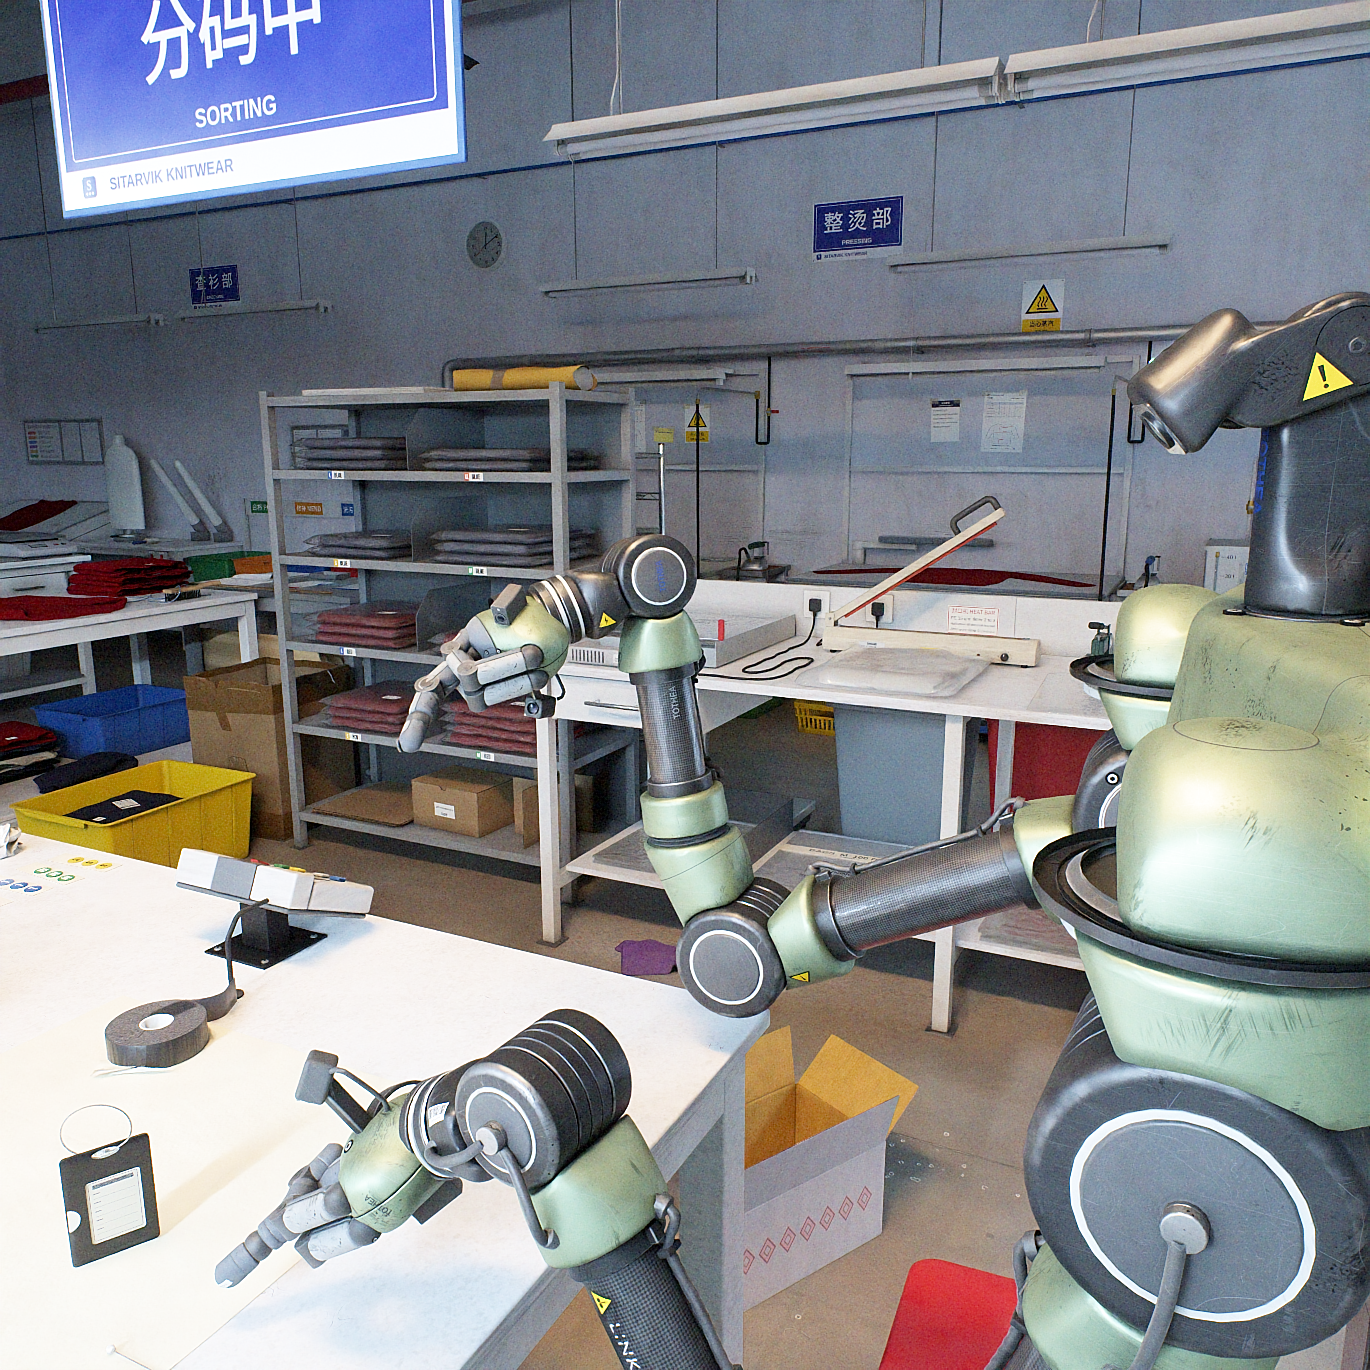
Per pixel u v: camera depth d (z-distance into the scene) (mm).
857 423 6087
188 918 1300
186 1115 912
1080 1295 434
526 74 6587
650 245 6436
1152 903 380
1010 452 5756
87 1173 738
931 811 3559
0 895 1368
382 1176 637
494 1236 775
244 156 601
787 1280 1946
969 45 5487
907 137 5696
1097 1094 403
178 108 616
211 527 8460
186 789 4124
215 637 4945
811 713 5919
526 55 6564
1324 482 561
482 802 3780
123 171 643
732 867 981
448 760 4273
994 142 5517
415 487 4101
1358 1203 368
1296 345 541
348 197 7326
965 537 3028
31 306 8907
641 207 6417
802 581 5493
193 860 1207
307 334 7694
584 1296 1931
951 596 3276
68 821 3500
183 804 3702
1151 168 5235
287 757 4139
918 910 909
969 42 5484
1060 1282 448
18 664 6222
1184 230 5221
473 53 6718
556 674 973
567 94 6493
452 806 3819
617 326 6626
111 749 4394
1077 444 5604
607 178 6479
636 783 3891
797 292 6101
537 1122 573
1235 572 4943
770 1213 1890
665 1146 898
